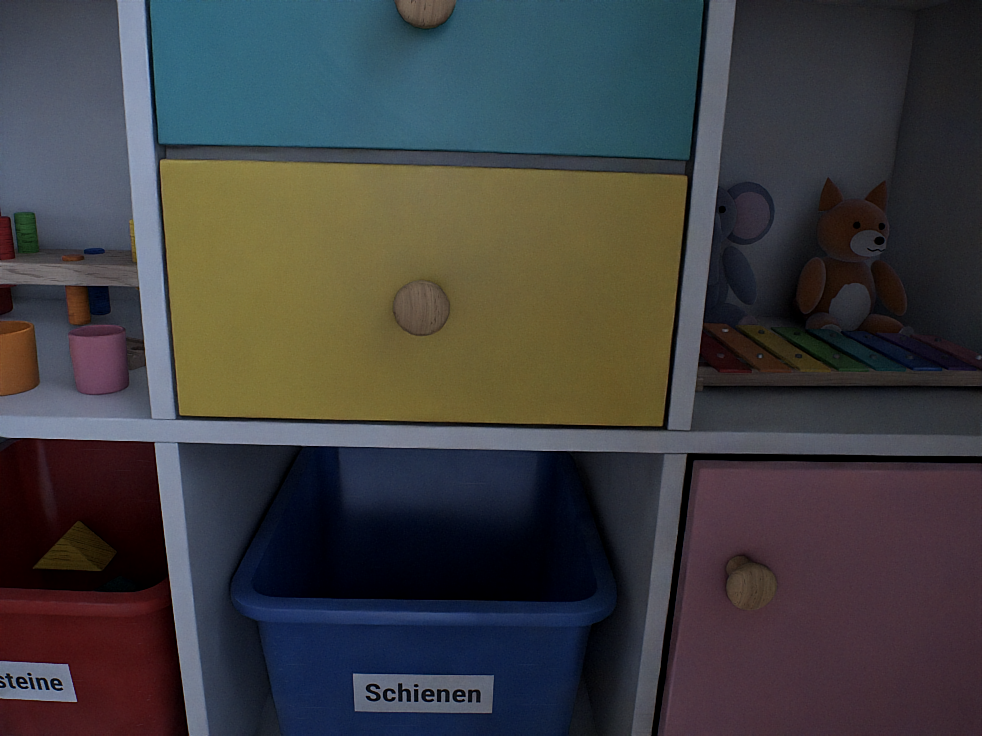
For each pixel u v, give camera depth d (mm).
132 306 791
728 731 540
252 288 453
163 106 422
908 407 552
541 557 859
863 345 650
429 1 383
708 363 576
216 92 421
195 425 479
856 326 731
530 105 428
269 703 718
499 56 420
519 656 576
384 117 428
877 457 828
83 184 785
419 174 437
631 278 458
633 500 578
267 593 611
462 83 424
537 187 441
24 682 574
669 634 712
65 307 777
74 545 770
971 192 675
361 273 453
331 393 473
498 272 455
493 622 545
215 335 461
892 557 503
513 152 436
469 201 442
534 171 439
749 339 656
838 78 777
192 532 512
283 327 460
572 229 449
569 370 474
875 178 808
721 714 536
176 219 440
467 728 601
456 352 468
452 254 451
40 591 542
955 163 699
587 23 416
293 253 448
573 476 777
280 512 679
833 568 504
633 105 430
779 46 767
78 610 533
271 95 422
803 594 509
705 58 426
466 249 450
